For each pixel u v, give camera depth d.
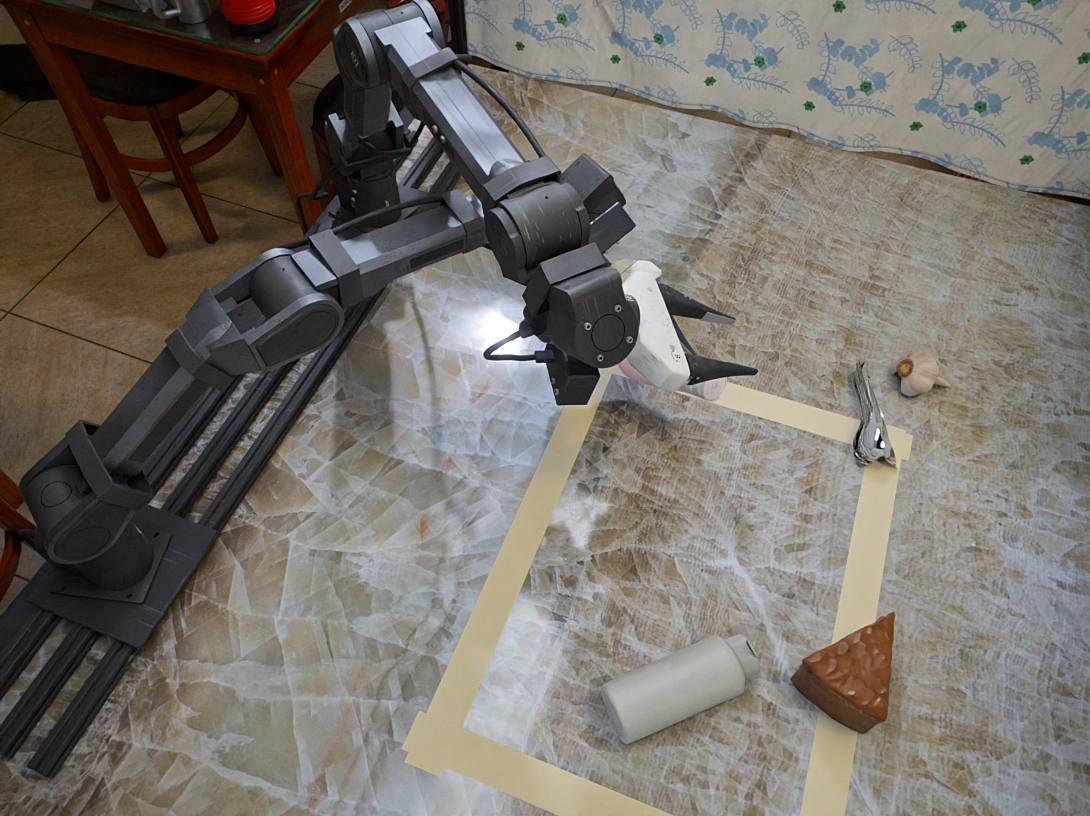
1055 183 1.243
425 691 0.838
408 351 1.086
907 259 1.180
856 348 1.089
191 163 2.292
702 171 1.288
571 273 0.668
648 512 0.952
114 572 0.837
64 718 0.805
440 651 0.861
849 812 0.776
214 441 0.983
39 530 0.762
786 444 1.005
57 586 0.869
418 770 0.796
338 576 0.908
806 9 1.190
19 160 2.662
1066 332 1.103
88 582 0.872
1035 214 1.231
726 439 1.009
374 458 0.994
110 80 2.085
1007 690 0.839
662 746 0.808
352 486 0.972
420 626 0.876
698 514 0.951
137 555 0.852
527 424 1.021
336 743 0.810
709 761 0.801
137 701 0.833
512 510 0.954
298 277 0.761
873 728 0.818
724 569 0.913
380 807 0.778
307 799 0.782
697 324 1.112
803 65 1.256
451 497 0.964
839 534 0.937
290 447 1.003
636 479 0.977
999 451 0.999
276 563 0.917
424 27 0.789
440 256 0.829
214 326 0.728
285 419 1.001
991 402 1.039
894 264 1.174
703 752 0.805
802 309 1.127
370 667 0.852
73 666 0.846
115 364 2.196
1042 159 1.215
